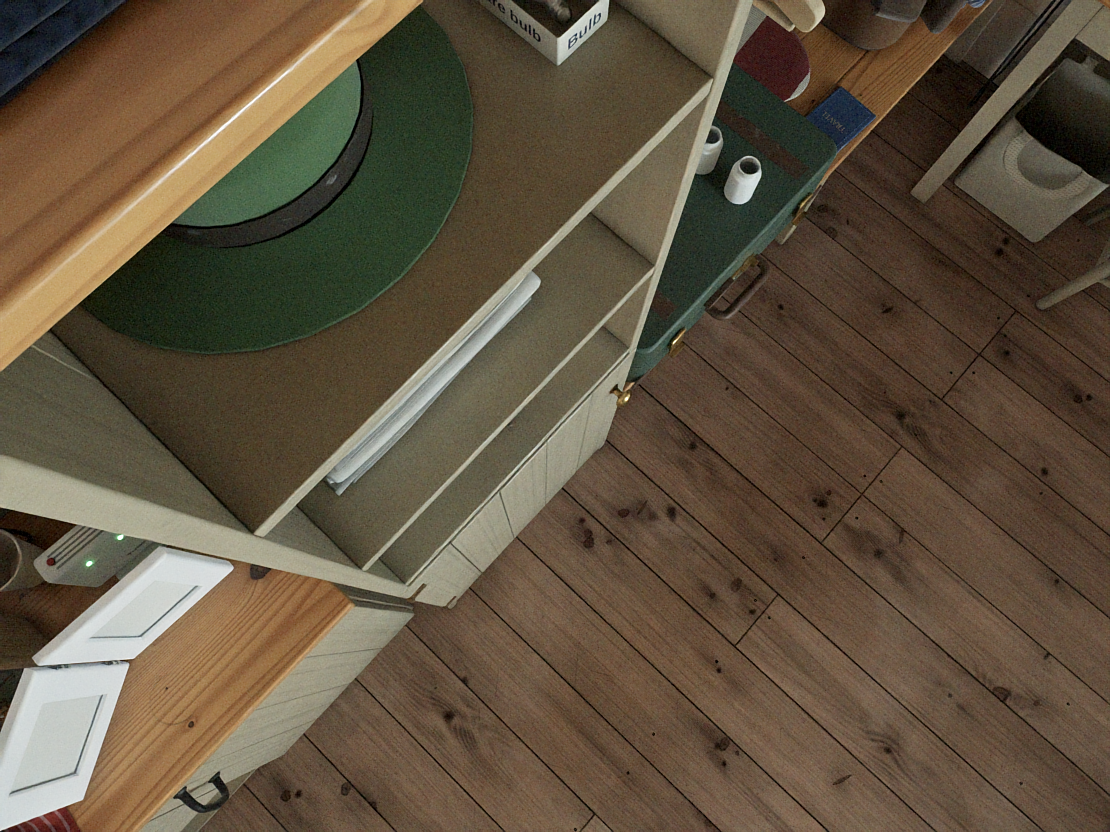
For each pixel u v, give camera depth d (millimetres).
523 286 949
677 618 1911
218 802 1244
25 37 245
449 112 638
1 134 246
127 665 1109
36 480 326
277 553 625
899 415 2032
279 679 1114
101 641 987
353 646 1491
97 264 248
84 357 594
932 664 1890
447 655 1888
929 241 2145
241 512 568
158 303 598
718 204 1468
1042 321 2093
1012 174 1978
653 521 1965
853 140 1708
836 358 2066
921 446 2013
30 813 960
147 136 246
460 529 1229
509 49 658
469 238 618
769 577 1935
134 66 251
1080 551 1954
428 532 1211
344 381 591
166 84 250
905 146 2211
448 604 1762
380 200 615
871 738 1851
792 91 1727
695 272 1436
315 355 596
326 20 256
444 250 616
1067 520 1972
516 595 1922
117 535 1046
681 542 1953
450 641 1896
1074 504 1981
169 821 1289
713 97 681
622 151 637
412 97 638
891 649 1898
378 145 619
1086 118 2013
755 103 1518
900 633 1907
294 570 693
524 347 965
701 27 621
